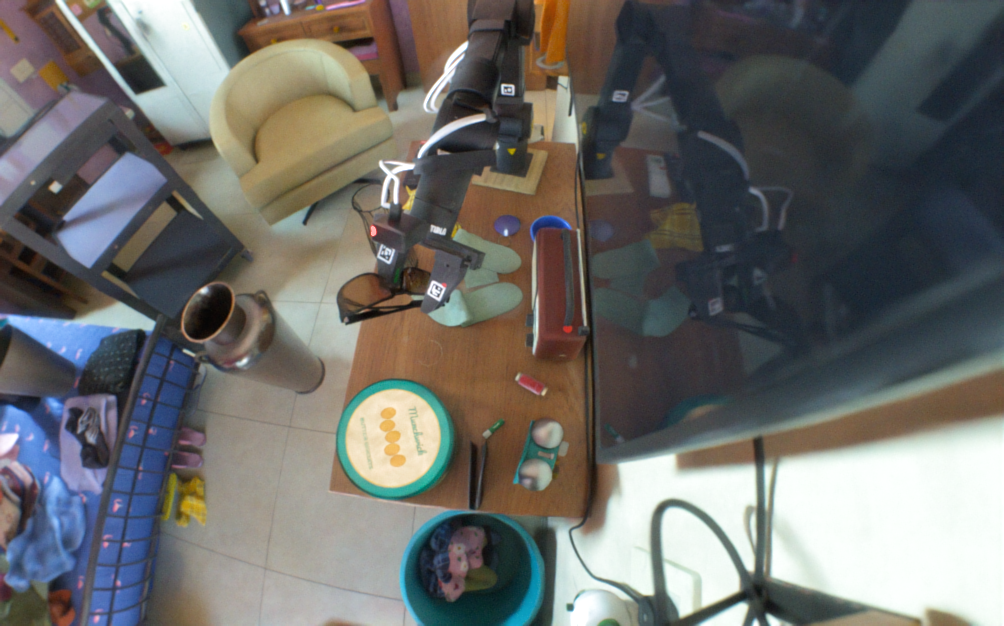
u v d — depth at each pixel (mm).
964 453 71
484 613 960
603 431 282
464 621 904
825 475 133
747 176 104
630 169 237
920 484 85
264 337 1009
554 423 475
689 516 259
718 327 125
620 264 262
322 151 1487
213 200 2013
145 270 1559
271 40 1678
